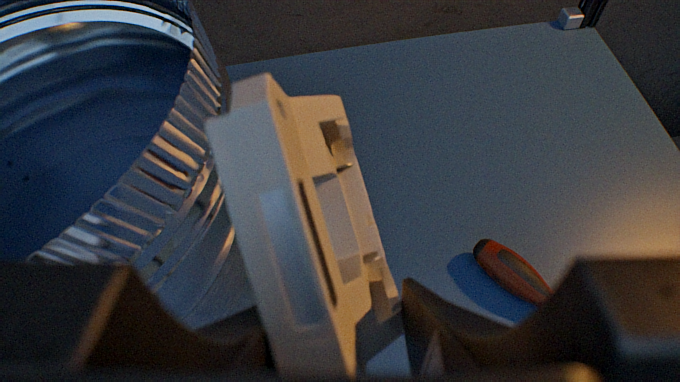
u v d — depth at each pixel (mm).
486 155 419
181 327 55
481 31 505
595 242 375
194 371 59
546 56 485
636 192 399
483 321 95
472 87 462
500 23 885
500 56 485
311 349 95
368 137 430
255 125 94
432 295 122
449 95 456
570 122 439
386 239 377
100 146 427
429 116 442
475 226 383
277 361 95
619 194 398
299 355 95
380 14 818
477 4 836
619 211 389
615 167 413
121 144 427
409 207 392
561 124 438
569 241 375
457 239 377
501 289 355
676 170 411
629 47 1007
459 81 466
